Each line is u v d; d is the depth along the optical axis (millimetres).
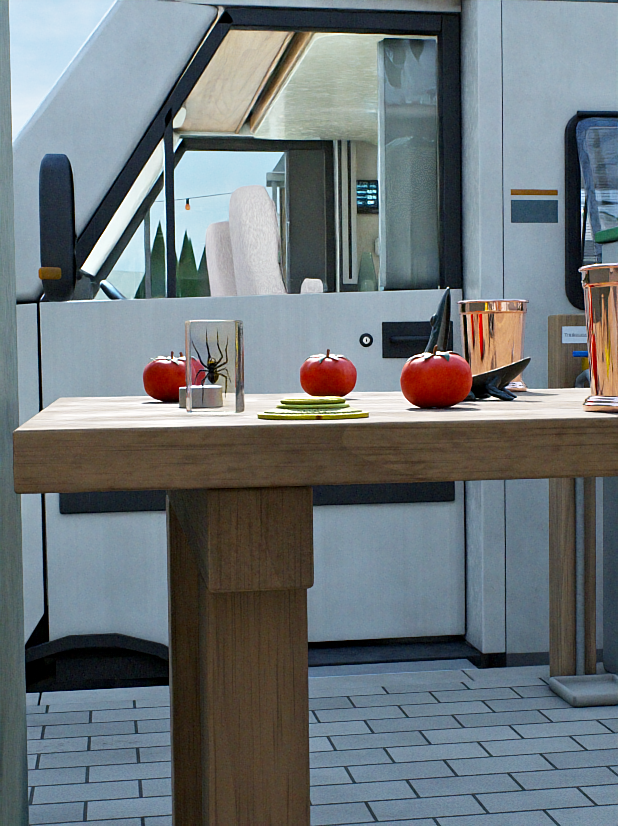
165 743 2618
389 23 3404
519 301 1416
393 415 888
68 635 3331
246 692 845
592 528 3020
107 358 3317
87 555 3331
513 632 3368
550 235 3336
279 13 3356
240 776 847
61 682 3369
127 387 3329
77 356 3305
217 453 787
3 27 1274
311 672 3195
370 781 2366
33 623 3317
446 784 2343
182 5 3308
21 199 3265
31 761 2512
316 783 2359
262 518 811
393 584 3465
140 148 3315
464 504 3503
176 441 783
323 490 3411
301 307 3392
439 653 3380
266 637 846
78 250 3301
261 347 3380
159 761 2501
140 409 1063
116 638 3337
